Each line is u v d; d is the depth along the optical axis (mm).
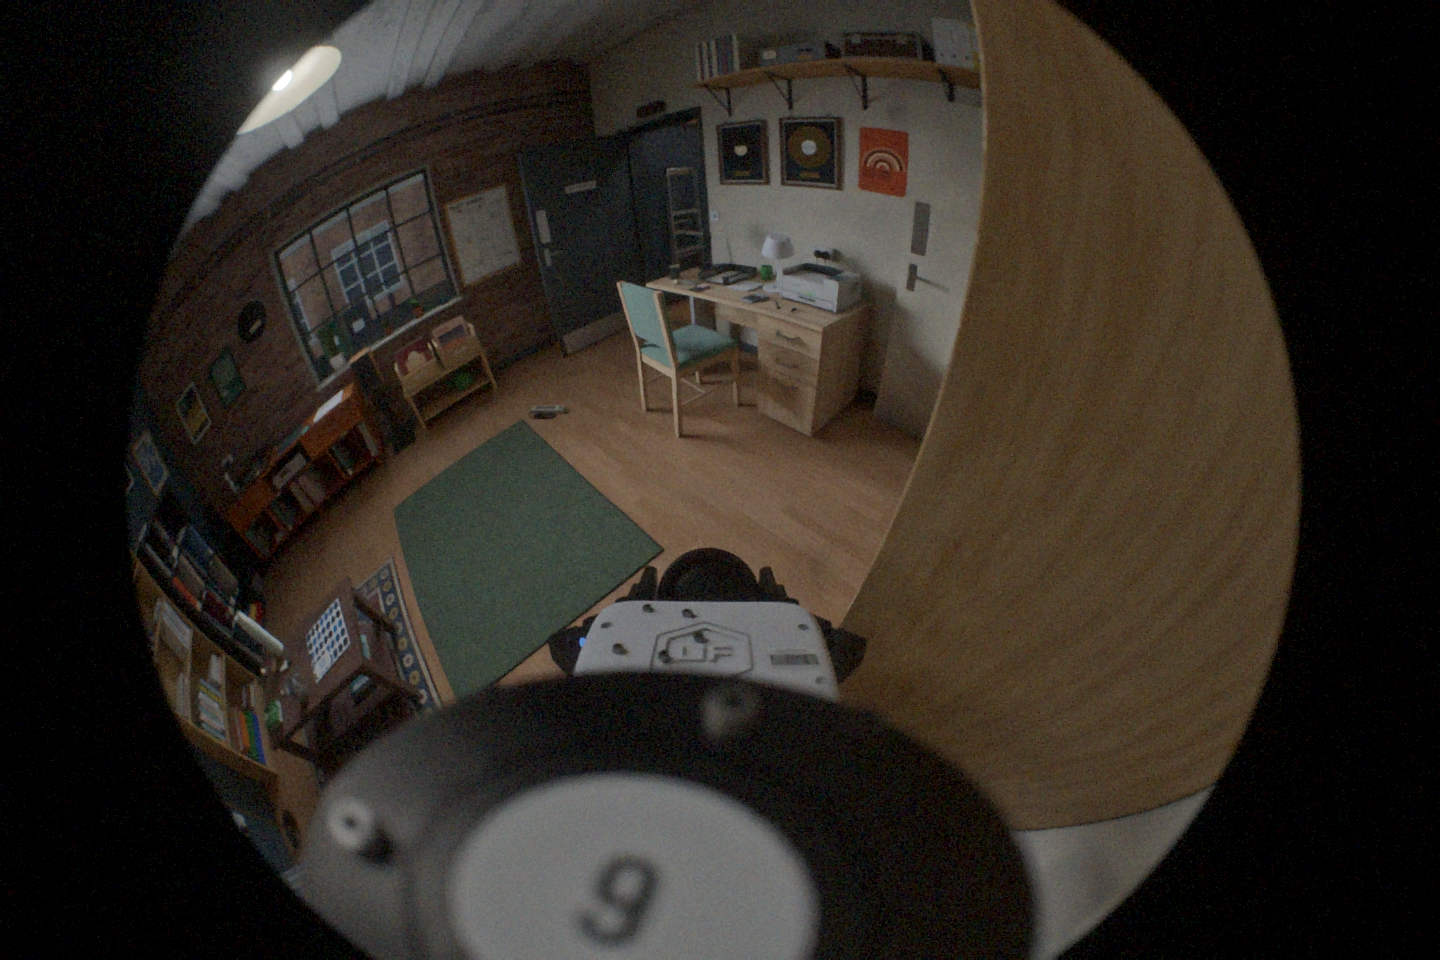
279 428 1623
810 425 2174
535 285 3142
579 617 1523
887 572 162
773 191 1993
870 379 2404
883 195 1549
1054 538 88
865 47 768
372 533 1888
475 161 1948
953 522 120
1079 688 93
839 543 1722
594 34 1323
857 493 1933
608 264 3104
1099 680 83
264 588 1418
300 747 591
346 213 1412
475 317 2848
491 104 1620
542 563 1722
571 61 1751
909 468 2038
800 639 140
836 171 1609
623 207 2847
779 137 1655
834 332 1842
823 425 2298
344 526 1940
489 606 1545
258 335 1125
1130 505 60
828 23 842
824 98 1299
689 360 2061
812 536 1764
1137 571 62
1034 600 103
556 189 2310
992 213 57
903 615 169
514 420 2641
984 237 63
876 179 1505
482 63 1179
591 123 2419
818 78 1207
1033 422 80
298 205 887
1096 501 71
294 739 722
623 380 2896
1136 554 61
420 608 1511
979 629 133
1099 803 81
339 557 1730
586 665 122
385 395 2471
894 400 2185
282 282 1196
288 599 1412
